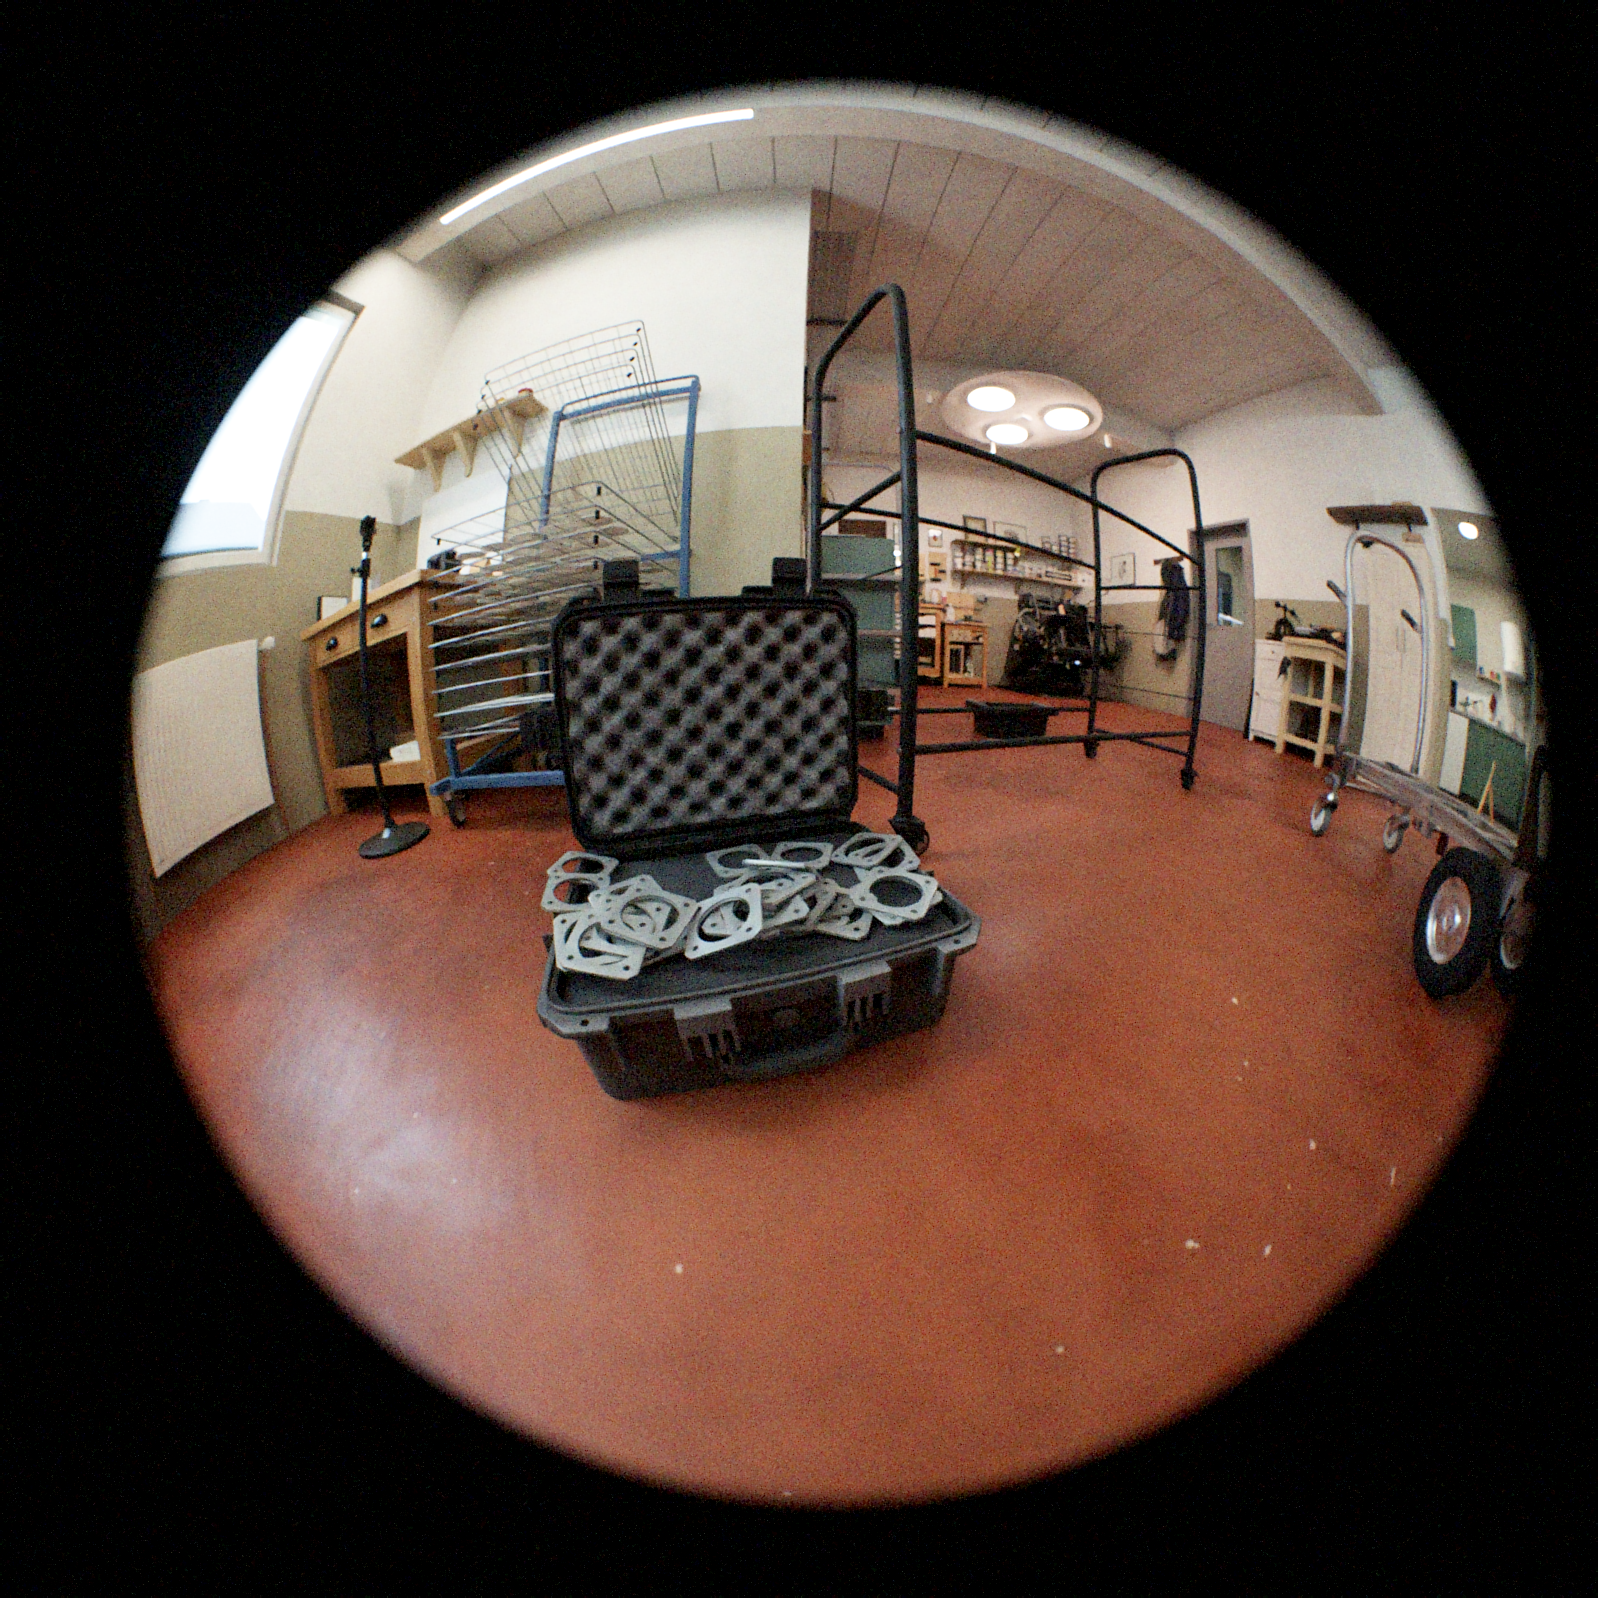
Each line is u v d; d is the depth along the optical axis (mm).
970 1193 246
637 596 505
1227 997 391
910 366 546
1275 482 1797
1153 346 1585
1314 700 1773
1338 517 1240
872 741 1935
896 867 514
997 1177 257
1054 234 790
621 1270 162
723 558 1433
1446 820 235
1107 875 743
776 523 1406
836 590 574
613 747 544
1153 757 1760
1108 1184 222
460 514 1204
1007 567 5422
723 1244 204
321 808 950
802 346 1150
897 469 5035
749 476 1338
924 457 4984
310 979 301
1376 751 1328
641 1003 292
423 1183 156
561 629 456
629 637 503
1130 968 490
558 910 394
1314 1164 122
